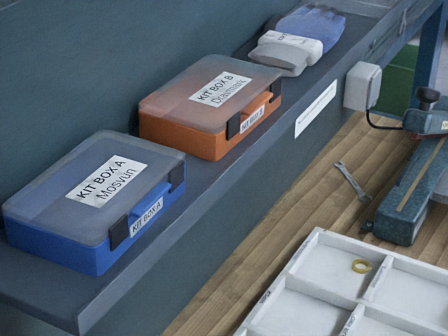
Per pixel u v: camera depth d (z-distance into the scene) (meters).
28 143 0.777
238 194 1.304
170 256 1.139
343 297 1.224
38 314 0.686
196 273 1.241
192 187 0.842
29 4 0.721
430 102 1.297
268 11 1.202
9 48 0.714
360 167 1.594
